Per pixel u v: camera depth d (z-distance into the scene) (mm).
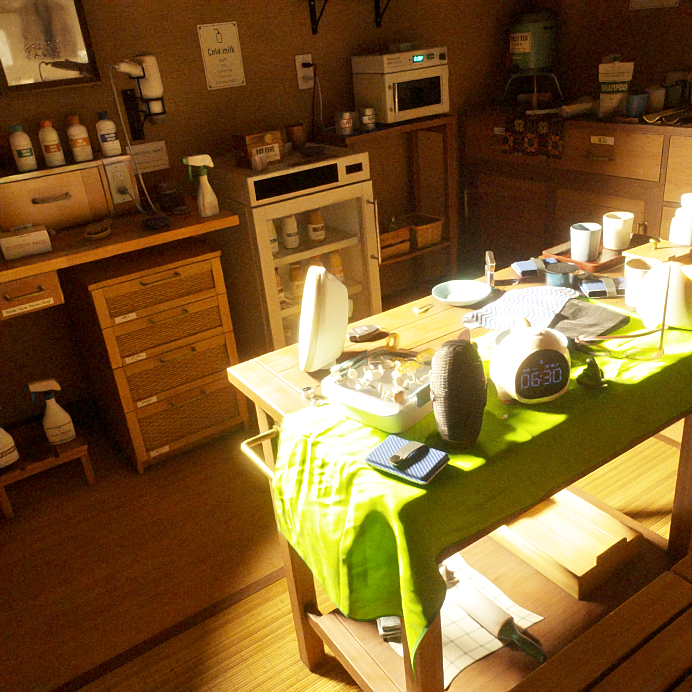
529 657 1237
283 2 2511
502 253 3187
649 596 1047
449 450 921
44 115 2196
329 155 2287
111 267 2053
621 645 974
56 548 1936
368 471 893
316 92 2695
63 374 2488
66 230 2123
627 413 1031
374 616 959
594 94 2989
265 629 1603
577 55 3000
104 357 2079
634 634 988
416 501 833
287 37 2560
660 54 2694
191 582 1763
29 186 2049
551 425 950
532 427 948
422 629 811
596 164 2575
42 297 1872
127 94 2309
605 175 2557
